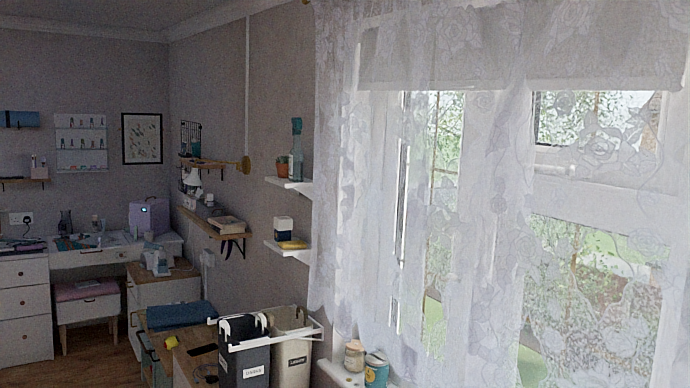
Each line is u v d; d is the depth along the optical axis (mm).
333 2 1689
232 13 2715
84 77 3779
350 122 1689
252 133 2596
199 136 3419
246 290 2785
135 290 3365
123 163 3981
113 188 4001
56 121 3729
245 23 2604
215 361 2365
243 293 2829
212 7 2798
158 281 3349
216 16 2916
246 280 2777
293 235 2240
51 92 3688
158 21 3432
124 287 4162
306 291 2157
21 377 3304
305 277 2159
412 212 1386
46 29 3603
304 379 2055
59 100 3721
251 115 2596
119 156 3986
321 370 2076
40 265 3381
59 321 3521
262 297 2589
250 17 2543
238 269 2880
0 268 3269
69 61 3714
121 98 3928
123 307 4184
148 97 4025
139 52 3941
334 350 1994
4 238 3625
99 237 3570
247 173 2652
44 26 3589
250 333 2127
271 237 2452
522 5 1062
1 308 3307
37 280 3386
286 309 2218
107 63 3841
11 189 3658
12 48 3529
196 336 2940
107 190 3981
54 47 3653
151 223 3813
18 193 3683
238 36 2699
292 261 2262
